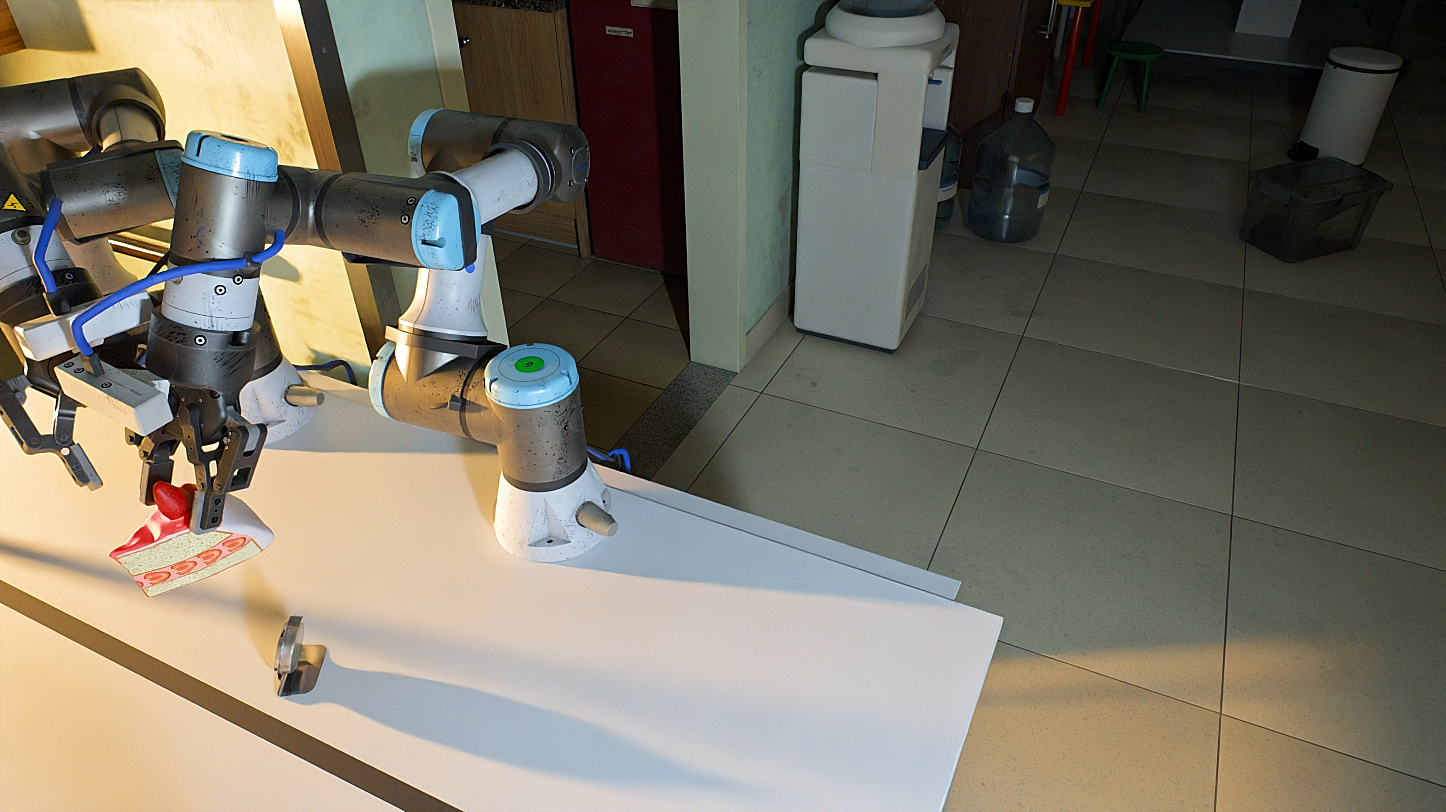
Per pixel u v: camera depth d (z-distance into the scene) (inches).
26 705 33.17
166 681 33.96
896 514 86.61
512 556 38.93
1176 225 135.25
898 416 98.84
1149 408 99.34
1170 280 121.98
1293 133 164.97
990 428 96.92
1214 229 134.04
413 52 49.34
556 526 38.15
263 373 44.36
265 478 43.23
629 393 102.97
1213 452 93.20
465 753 31.43
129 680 34.02
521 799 30.05
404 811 29.75
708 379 104.94
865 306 106.04
